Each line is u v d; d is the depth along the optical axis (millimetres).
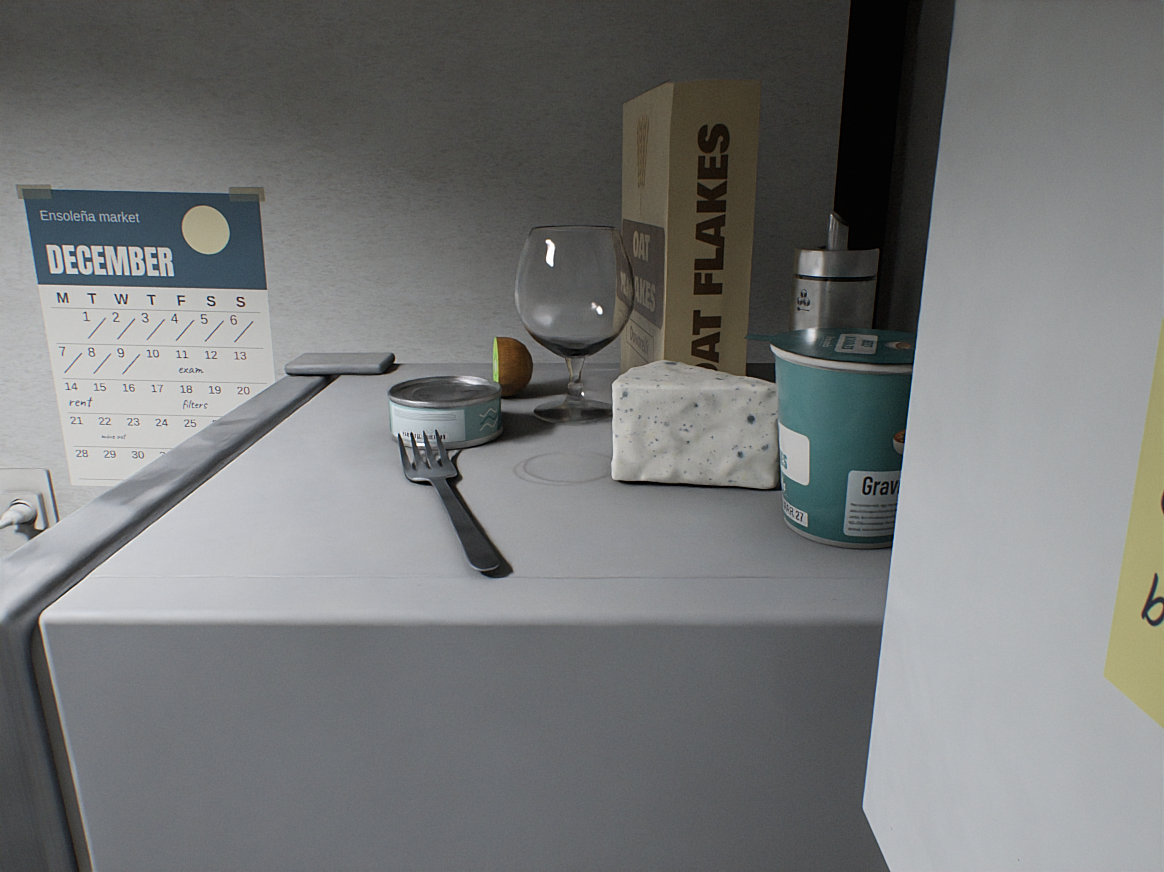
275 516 489
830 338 459
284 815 410
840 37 979
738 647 380
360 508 500
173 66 997
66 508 1166
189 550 444
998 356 218
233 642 382
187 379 1109
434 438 604
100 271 1068
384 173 1030
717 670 384
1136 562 162
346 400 748
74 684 390
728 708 390
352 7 976
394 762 401
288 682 388
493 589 400
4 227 1054
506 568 422
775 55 985
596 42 984
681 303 632
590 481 544
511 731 395
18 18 983
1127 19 166
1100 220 174
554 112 1007
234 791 407
